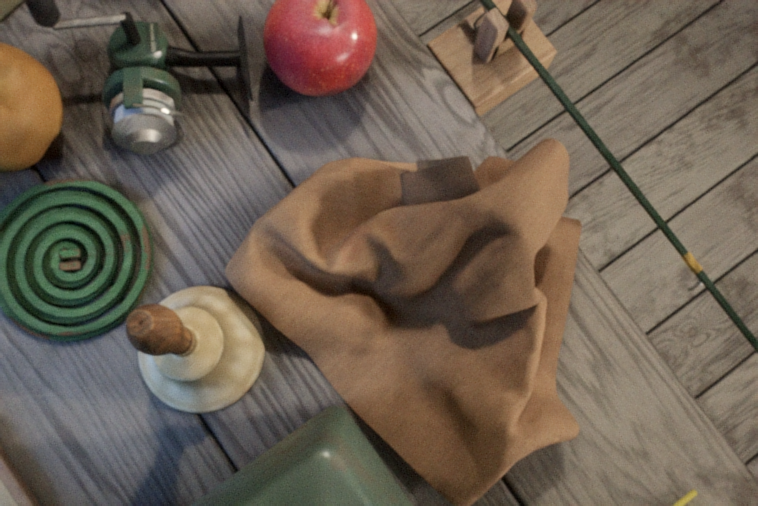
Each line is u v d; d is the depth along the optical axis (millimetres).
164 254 540
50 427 517
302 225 509
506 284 478
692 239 1485
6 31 566
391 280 514
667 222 1491
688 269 1475
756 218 1497
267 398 525
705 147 1519
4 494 497
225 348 485
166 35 569
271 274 517
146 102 510
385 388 521
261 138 560
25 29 566
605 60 1546
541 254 543
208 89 563
